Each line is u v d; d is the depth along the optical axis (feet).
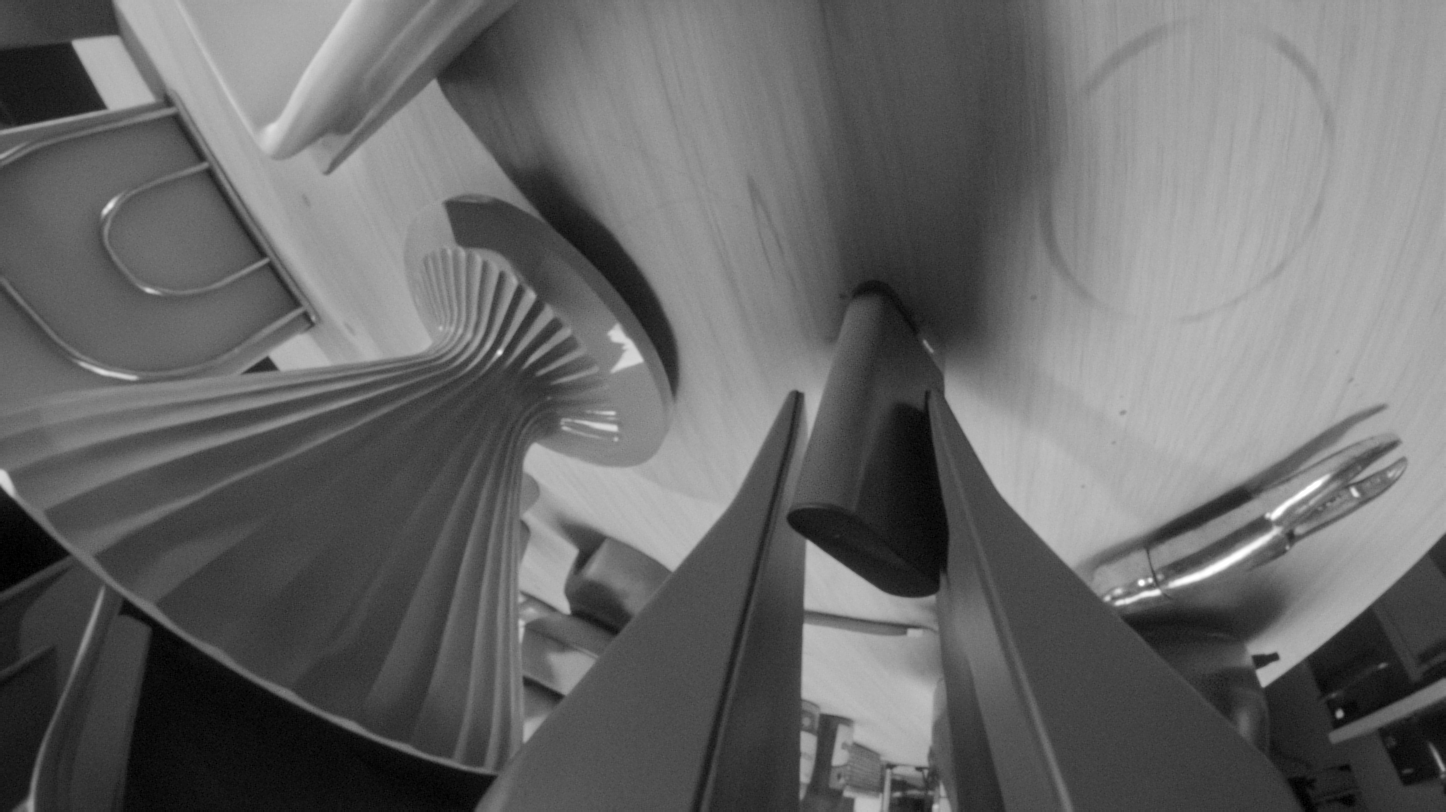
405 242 0.337
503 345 0.318
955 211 0.338
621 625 0.606
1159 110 0.293
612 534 0.664
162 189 0.343
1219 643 0.592
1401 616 2.790
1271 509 0.416
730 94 0.314
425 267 0.323
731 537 0.166
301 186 0.404
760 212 0.351
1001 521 0.182
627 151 0.339
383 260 0.437
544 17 0.296
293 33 0.196
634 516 0.611
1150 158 0.308
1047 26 0.278
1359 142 0.283
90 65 0.355
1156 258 0.340
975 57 0.291
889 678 0.912
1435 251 0.312
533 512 0.691
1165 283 0.349
